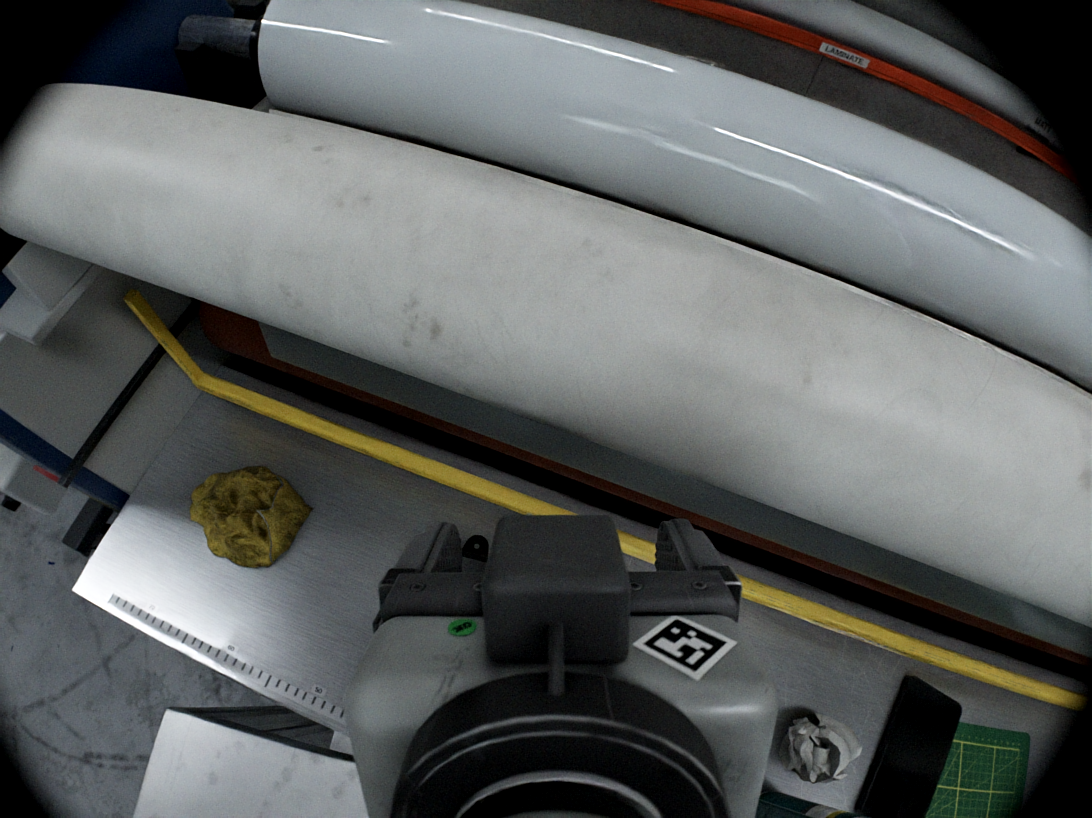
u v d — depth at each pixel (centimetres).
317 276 19.7
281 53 36.4
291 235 19.3
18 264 31.7
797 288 18.4
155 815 45.7
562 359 18.8
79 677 123.5
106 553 52.8
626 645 11.4
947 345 17.9
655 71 32.8
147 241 21.0
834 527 21.0
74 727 118.1
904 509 18.2
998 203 30.6
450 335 19.6
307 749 50.0
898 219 31.9
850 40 118.2
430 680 11.2
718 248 19.3
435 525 20.4
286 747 49.8
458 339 19.6
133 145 19.9
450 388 22.7
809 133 31.8
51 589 132.1
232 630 50.9
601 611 11.0
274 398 62.2
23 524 138.8
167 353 54.7
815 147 31.8
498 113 35.3
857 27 114.8
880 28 113.1
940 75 114.9
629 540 52.4
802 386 17.5
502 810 9.2
